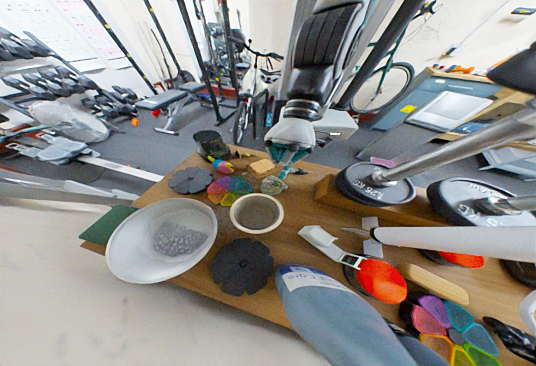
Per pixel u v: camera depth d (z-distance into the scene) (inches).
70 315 5.74
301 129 7.29
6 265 7.29
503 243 4.21
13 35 44.06
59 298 6.34
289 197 12.33
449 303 7.91
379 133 79.74
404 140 46.95
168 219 10.34
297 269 7.66
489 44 48.60
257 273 8.02
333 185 10.47
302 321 4.25
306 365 6.75
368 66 15.95
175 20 67.49
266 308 7.65
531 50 2.90
